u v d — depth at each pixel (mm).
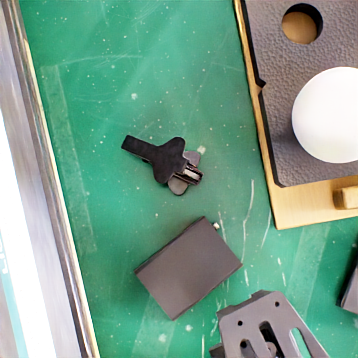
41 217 448
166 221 548
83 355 482
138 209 548
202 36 555
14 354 296
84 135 549
